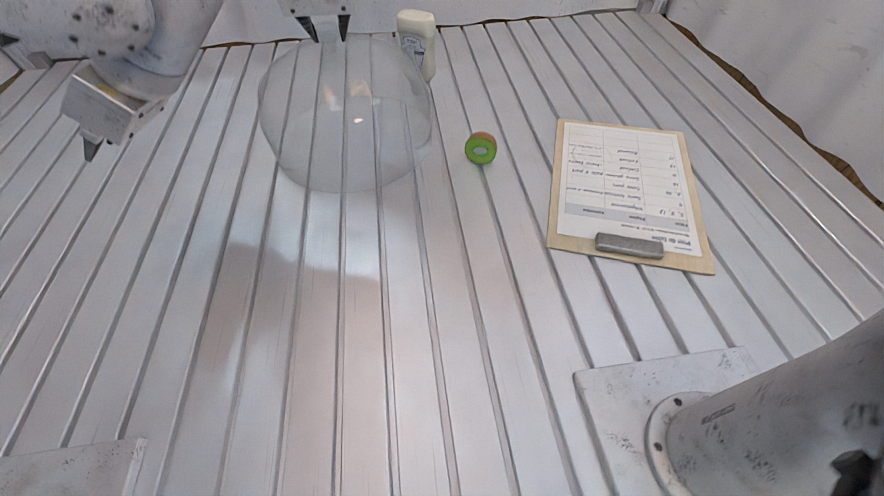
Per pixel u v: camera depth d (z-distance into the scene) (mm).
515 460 377
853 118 591
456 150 663
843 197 575
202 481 372
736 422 271
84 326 476
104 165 662
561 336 453
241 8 860
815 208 563
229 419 410
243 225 571
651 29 914
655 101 736
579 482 364
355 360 442
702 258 510
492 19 1072
